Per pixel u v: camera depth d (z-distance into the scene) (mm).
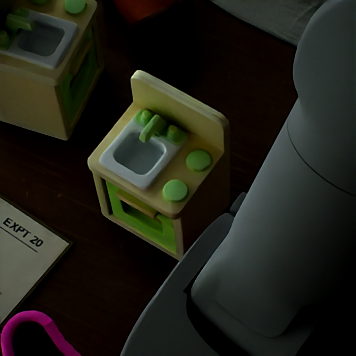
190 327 465
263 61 897
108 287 795
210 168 736
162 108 747
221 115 717
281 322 445
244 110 872
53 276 801
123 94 885
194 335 464
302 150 403
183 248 775
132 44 912
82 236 818
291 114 416
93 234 818
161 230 788
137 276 799
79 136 865
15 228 821
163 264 803
